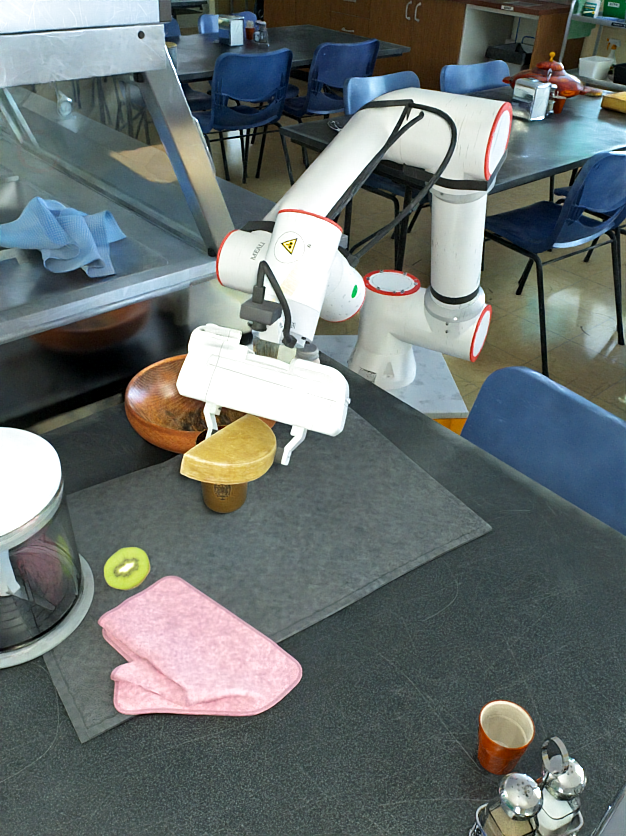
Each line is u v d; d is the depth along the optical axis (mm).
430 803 778
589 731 854
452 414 1548
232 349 882
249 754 813
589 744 841
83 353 1281
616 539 1112
